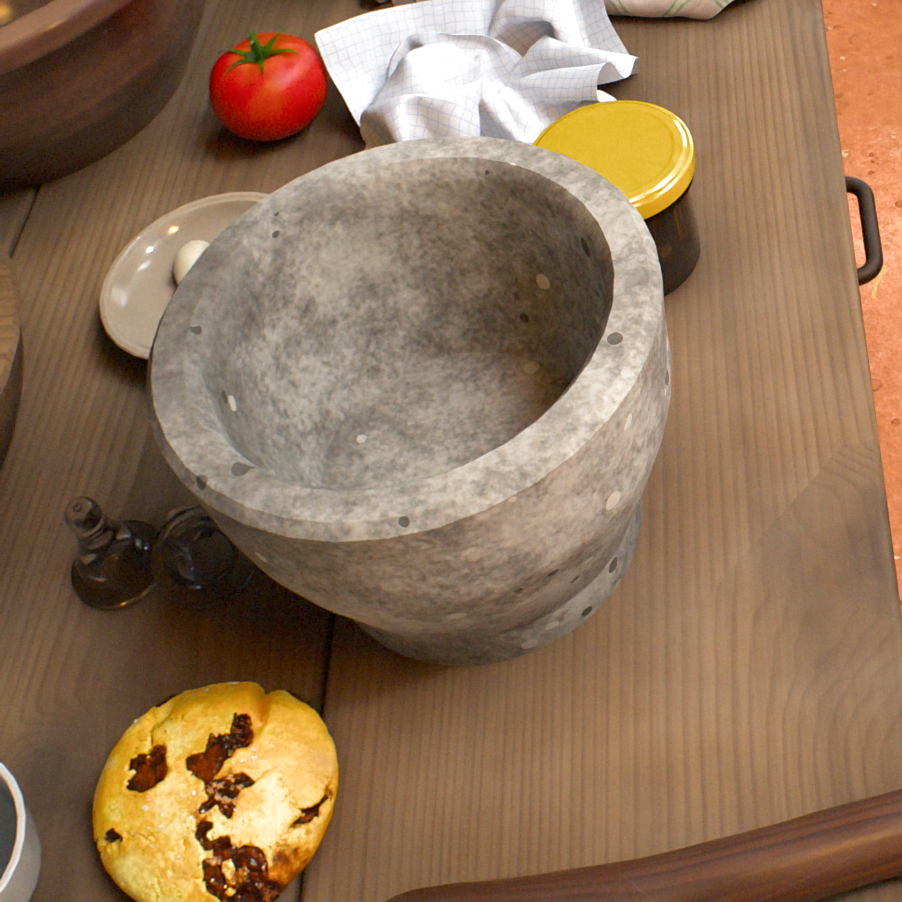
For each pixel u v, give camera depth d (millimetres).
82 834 459
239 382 483
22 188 702
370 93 710
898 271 1481
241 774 448
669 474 557
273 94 678
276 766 454
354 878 448
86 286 649
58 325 632
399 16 728
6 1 790
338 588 426
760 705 486
